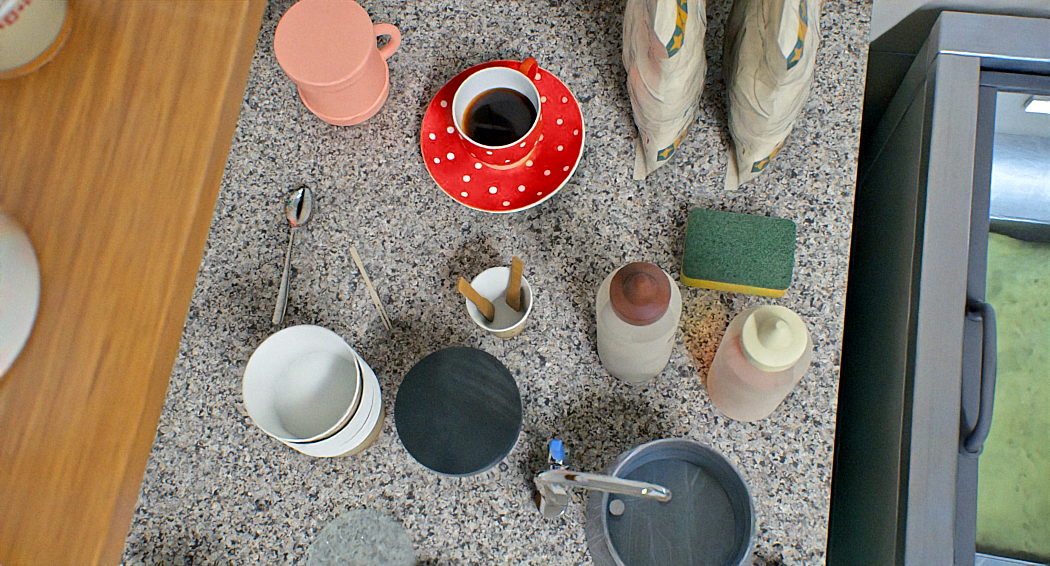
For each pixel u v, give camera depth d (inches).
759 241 37.30
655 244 38.89
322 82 37.77
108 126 19.59
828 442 36.37
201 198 19.21
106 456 17.82
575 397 37.49
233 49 19.87
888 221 43.61
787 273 36.89
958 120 38.71
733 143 39.74
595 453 36.87
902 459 36.41
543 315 38.44
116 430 17.93
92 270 18.80
